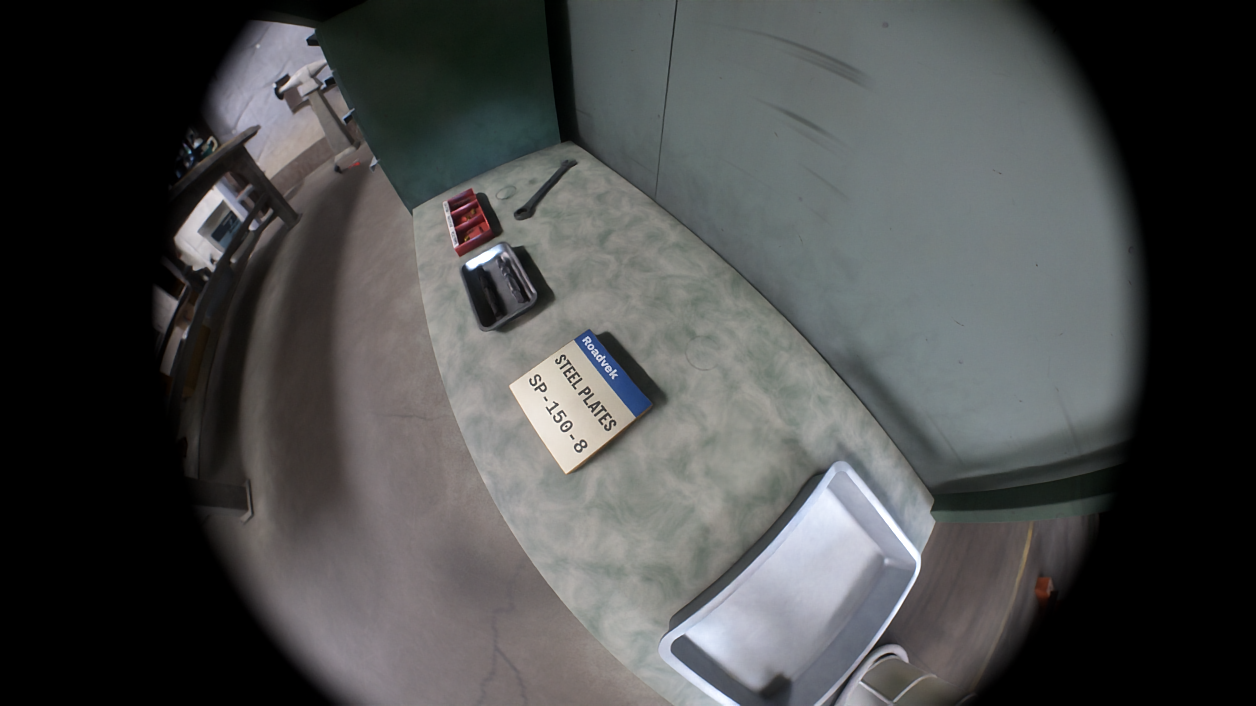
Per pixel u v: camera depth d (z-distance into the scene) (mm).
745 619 231
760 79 311
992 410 210
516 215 592
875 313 373
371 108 335
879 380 417
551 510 310
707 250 588
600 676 246
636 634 220
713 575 275
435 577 308
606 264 543
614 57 502
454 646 222
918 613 252
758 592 255
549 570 262
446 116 507
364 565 259
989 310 192
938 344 283
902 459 361
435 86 421
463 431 349
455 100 490
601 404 367
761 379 440
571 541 290
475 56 430
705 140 481
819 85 251
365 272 696
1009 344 172
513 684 199
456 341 426
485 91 529
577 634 302
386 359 550
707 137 472
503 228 584
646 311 493
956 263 219
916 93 158
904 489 328
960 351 250
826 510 320
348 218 869
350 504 329
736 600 250
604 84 598
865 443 382
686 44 355
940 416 308
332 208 931
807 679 143
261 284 588
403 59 308
